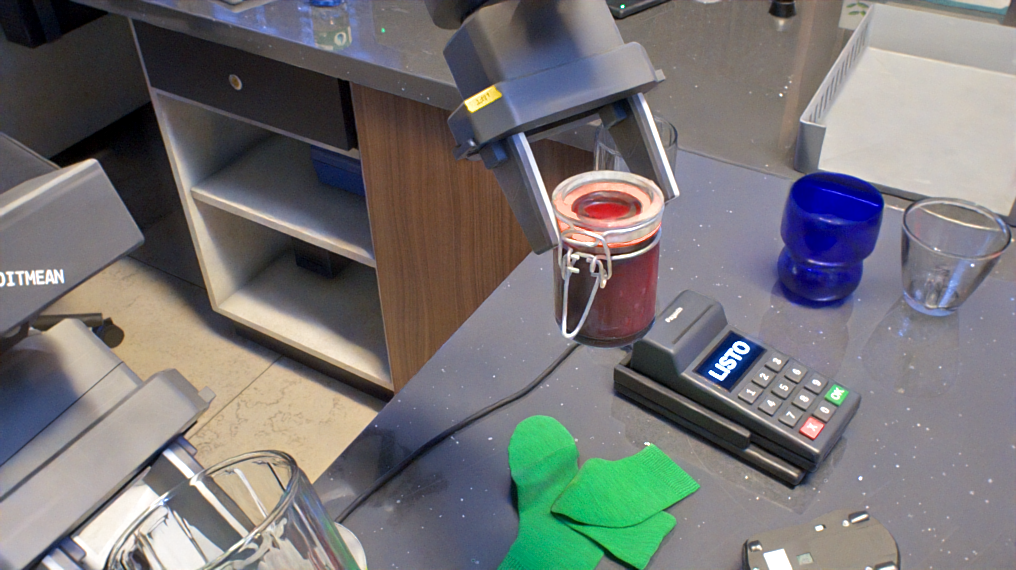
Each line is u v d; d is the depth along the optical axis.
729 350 0.780
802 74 1.242
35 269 0.290
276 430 1.854
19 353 0.358
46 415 0.357
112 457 0.360
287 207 1.735
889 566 0.629
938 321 0.872
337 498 0.732
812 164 1.050
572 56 0.497
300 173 1.822
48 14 2.189
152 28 1.529
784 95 1.201
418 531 0.707
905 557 0.682
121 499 0.913
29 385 0.359
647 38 1.333
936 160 1.071
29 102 2.354
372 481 0.744
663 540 0.697
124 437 0.366
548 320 0.884
